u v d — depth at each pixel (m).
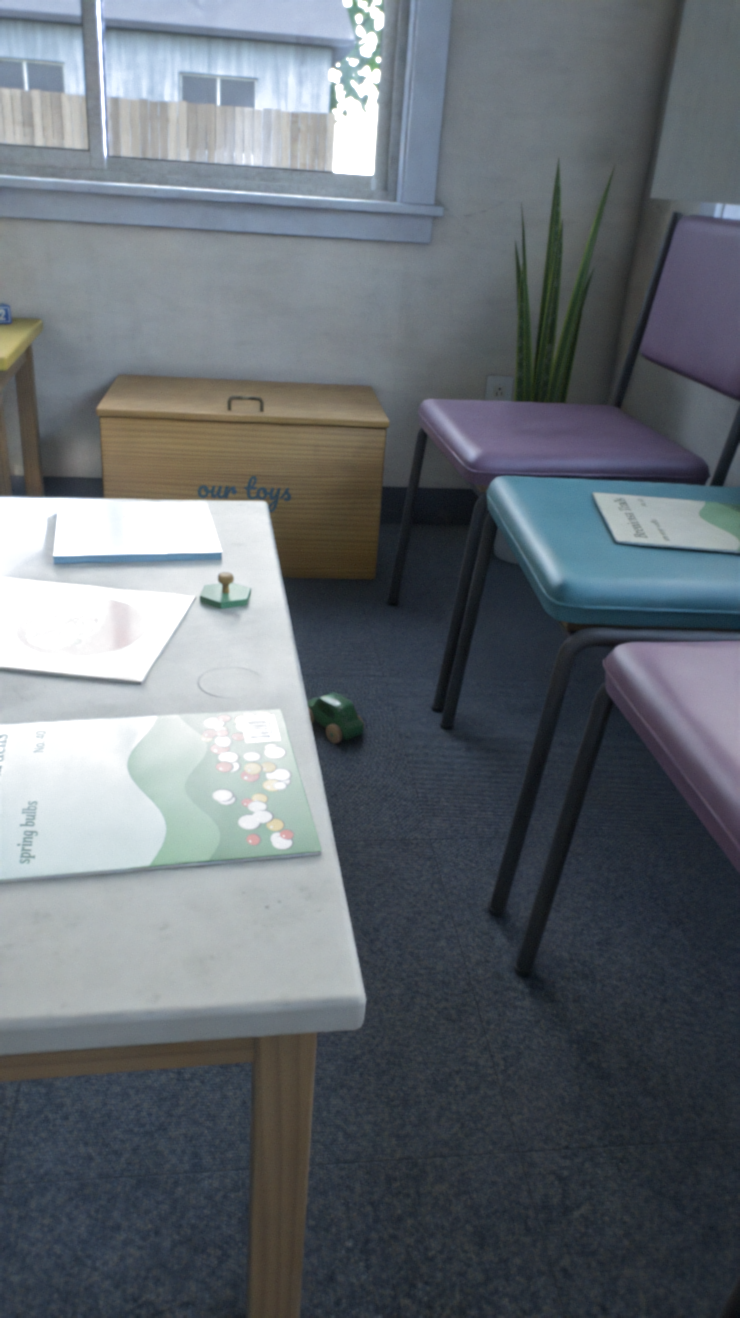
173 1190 0.904
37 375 2.386
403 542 2.091
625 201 2.360
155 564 1.174
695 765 0.785
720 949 1.241
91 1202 0.889
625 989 1.168
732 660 0.934
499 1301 0.834
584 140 2.289
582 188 2.336
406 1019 1.105
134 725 0.833
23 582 1.090
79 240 2.262
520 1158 0.957
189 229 2.278
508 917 1.269
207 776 0.772
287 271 2.344
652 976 1.190
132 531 1.242
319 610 2.106
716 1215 0.917
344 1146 0.956
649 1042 1.098
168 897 0.649
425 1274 0.850
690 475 1.628
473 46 2.176
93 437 2.469
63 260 2.277
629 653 0.939
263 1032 0.579
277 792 0.758
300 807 0.742
